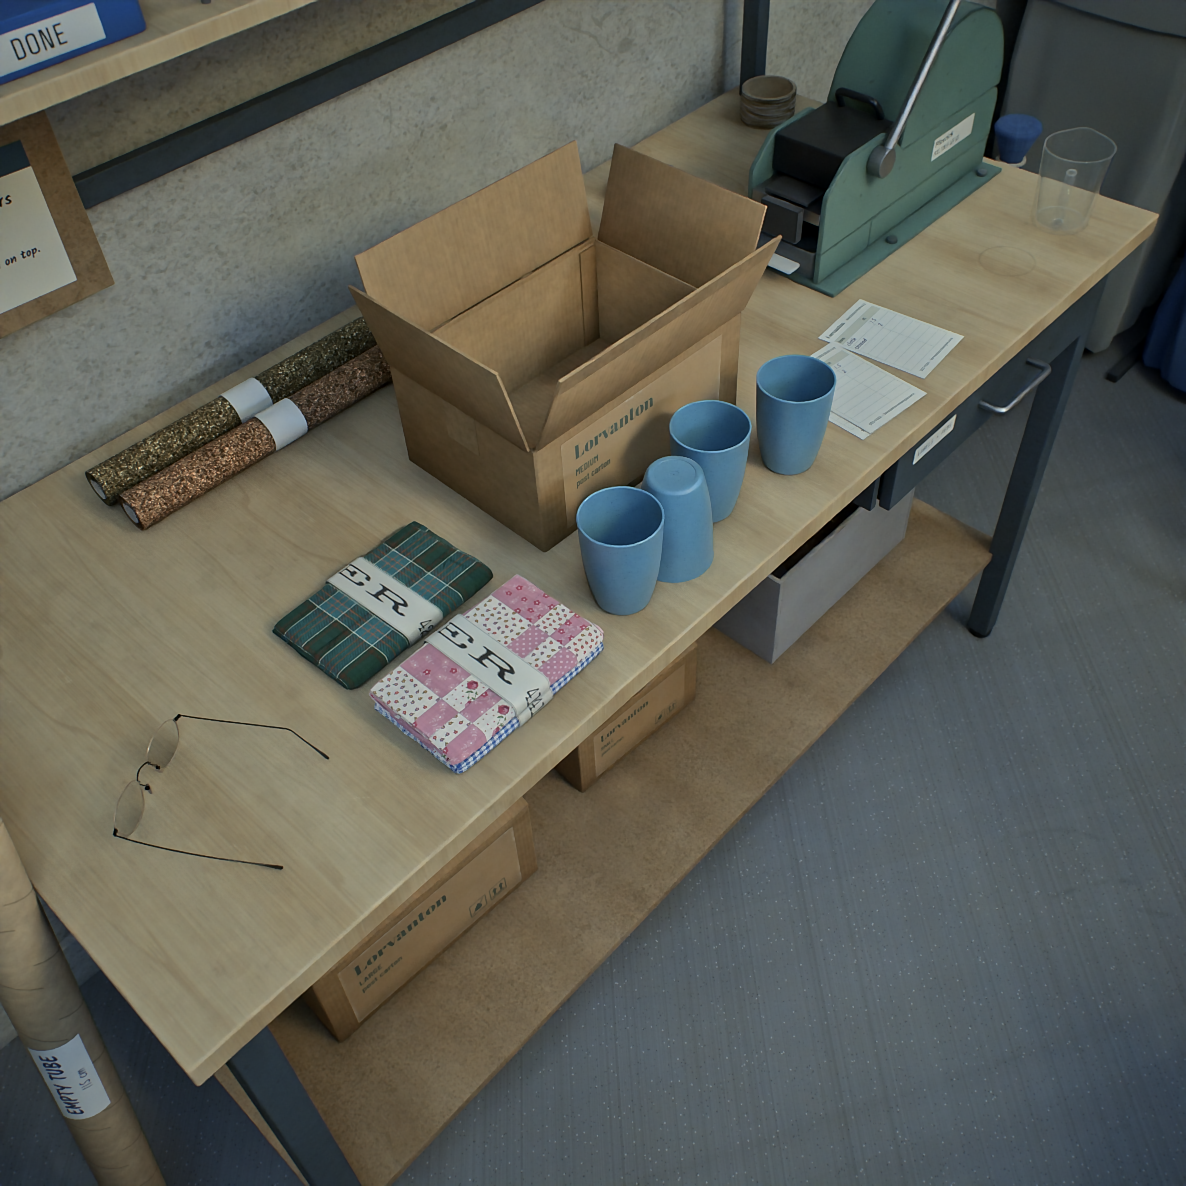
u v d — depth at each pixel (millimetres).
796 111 1914
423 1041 1580
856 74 1558
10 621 1227
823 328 1512
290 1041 1589
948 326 1503
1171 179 2511
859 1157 1664
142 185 1318
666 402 1284
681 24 1843
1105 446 2645
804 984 1834
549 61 1676
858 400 1407
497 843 1608
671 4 1805
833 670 1973
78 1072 1145
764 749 1871
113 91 1245
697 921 1912
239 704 1139
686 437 1266
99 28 911
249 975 952
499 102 1644
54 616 1229
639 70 1823
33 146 1137
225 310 1477
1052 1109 1698
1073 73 2465
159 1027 927
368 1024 1599
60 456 1407
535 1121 1715
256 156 1404
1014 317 1509
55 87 890
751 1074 1746
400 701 1086
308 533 1297
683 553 1194
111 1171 1281
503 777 1069
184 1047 915
